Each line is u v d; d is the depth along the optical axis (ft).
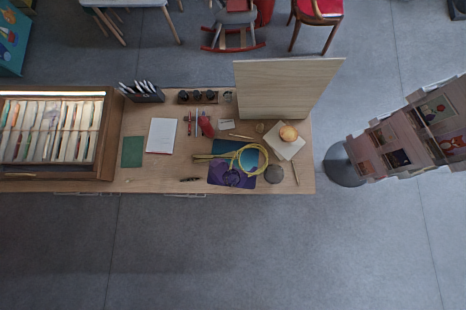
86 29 7.844
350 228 5.908
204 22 7.655
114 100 3.457
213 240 6.033
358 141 4.629
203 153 3.460
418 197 5.992
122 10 7.950
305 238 5.914
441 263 5.623
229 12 5.992
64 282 6.012
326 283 5.648
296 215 6.059
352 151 4.984
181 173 3.408
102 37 7.740
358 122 6.550
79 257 6.131
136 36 7.678
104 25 7.846
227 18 6.183
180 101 3.663
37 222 6.414
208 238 6.052
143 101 3.664
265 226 6.040
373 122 3.965
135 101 3.667
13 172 3.146
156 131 3.559
